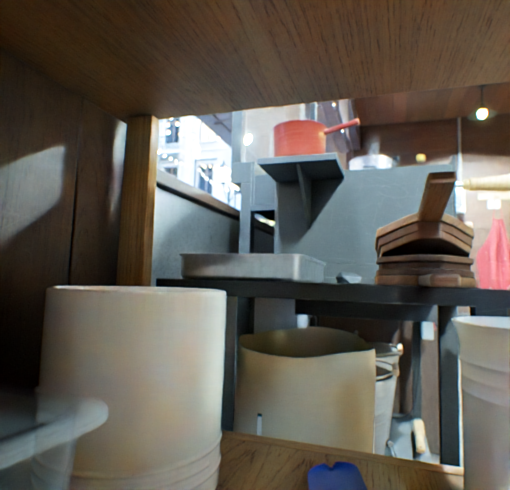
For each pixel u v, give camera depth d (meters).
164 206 0.639
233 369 0.924
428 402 1.590
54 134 0.431
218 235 0.842
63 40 0.361
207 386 0.314
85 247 0.475
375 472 0.374
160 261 0.628
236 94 0.457
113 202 0.523
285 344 0.776
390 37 0.343
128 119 0.531
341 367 0.504
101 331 0.279
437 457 1.536
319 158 0.663
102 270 0.503
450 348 0.687
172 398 0.289
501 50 0.357
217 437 0.333
